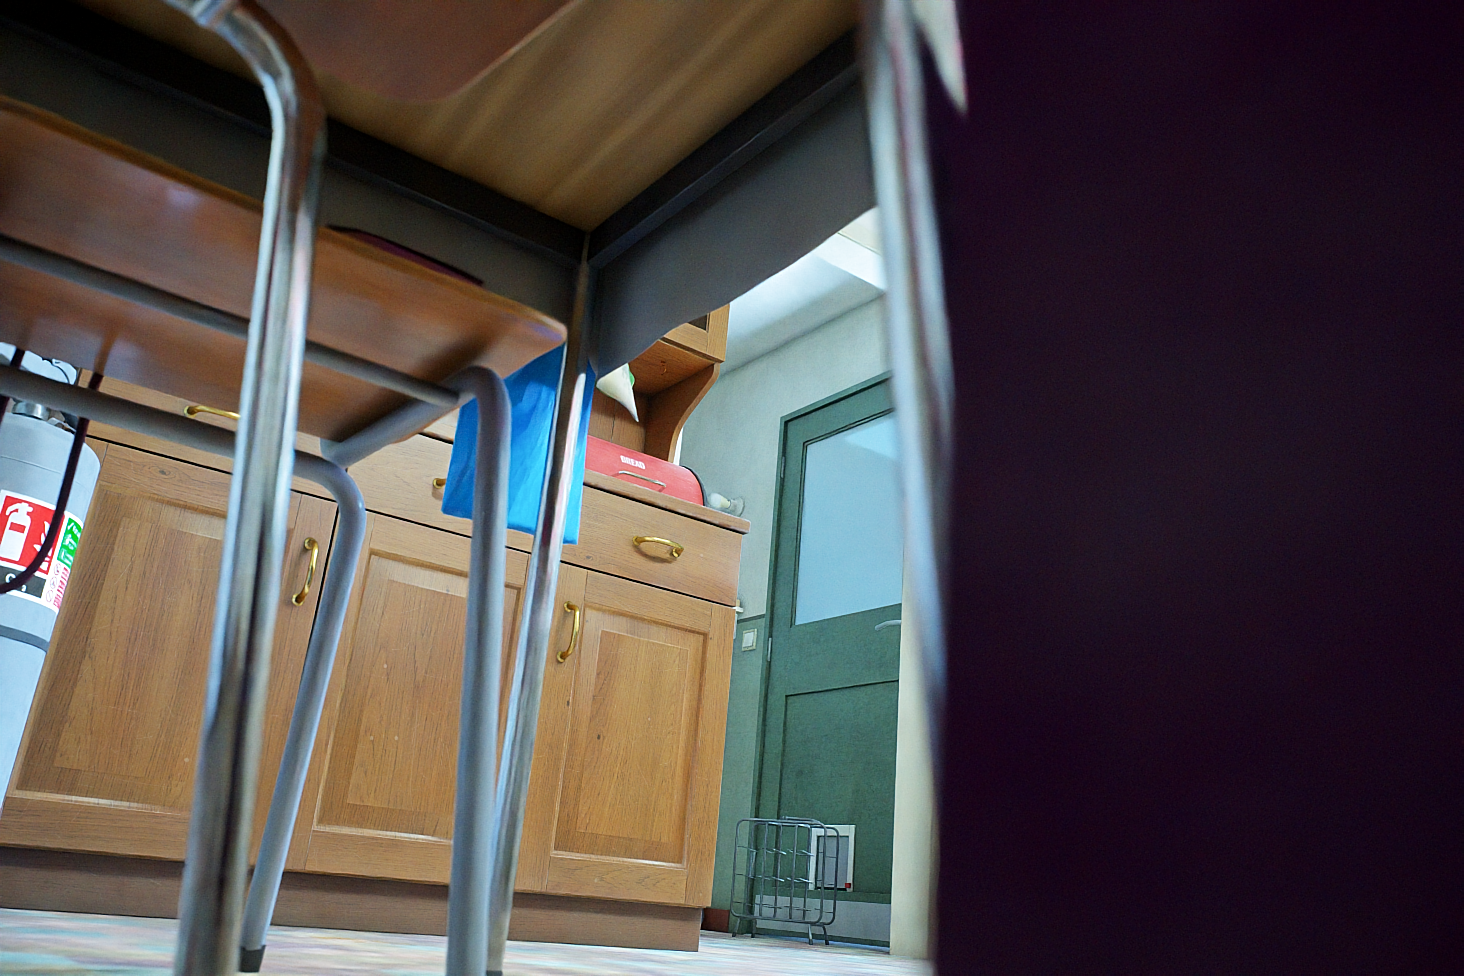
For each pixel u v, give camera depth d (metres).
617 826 2.160
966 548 0.102
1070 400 0.101
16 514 1.482
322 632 0.984
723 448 5.229
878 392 4.461
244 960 0.957
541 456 1.241
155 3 0.976
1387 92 0.096
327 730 1.885
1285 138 0.100
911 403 0.218
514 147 1.123
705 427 5.405
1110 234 0.105
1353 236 0.093
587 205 1.206
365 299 0.766
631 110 1.055
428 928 1.939
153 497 1.809
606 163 1.134
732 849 4.402
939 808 0.099
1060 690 0.093
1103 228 0.106
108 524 1.764
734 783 4.502
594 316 1.310
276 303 0.480
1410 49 0.096
